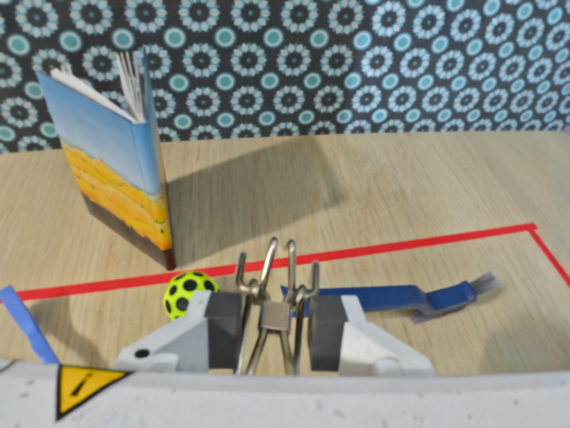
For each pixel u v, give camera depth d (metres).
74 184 0.550
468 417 0.061
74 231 0.493
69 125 0.383
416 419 0.061
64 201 0.525
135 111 0.332
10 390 0.059
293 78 0.602
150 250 0.463
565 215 0.633
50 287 0.433
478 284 0.444
